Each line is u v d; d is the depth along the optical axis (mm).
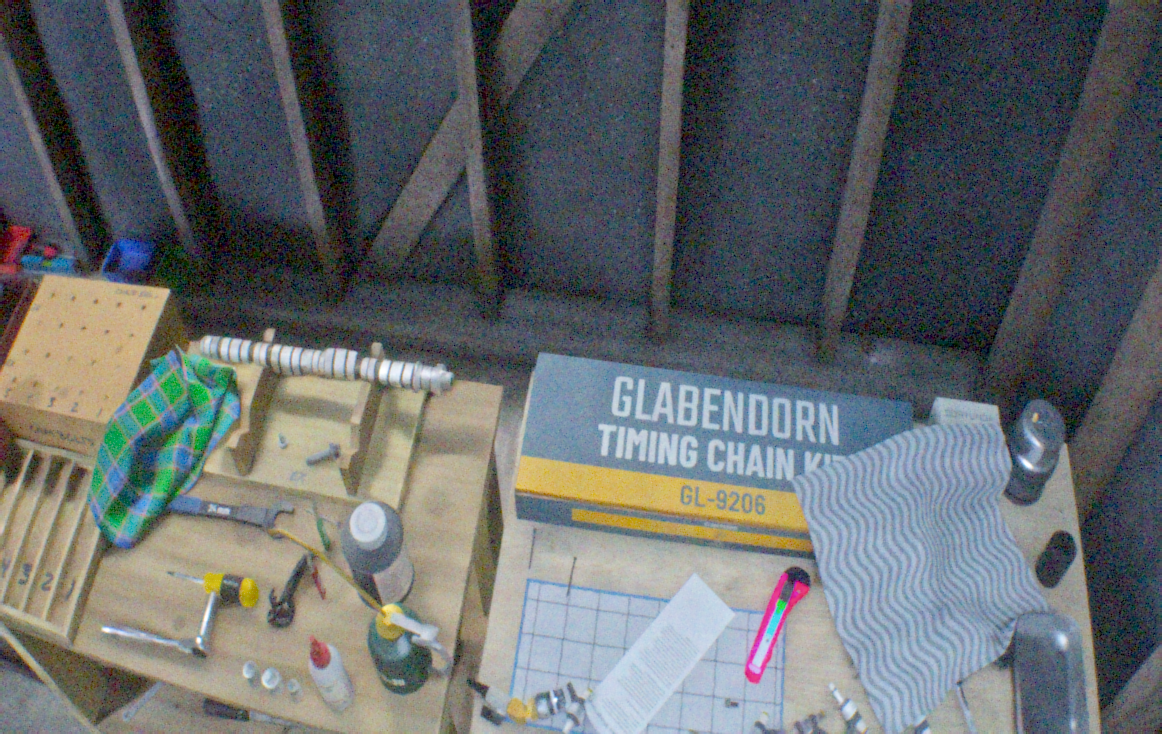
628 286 2173
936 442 1230
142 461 1348
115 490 1291
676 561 1253
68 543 1283
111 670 1681
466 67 1723
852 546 1199
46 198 2276
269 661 1220
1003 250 1895
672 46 1617
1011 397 1913
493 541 1598
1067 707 1095
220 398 1407
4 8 1766
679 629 1199
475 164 1880
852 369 2094
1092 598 1410
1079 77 1566
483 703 1151
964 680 1141
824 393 1321
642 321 2177
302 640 1238
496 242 2082
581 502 1240
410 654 1146
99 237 2321
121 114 2033
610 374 1346
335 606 1266
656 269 1997
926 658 1140
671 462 1266
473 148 1853
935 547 1218
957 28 1569
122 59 1918
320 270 2283
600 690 1156
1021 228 1844
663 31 1703
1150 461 1247
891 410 1303
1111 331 1434
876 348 2125
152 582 1280
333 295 2218
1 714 1909
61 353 1366
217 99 1968
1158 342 1172
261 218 2209
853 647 1160
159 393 1367
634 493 1242
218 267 2301
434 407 1443
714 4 1645
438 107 1908
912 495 1224
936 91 1671
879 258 1981
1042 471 1221
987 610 1188
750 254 2045
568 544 1270
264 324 2270
